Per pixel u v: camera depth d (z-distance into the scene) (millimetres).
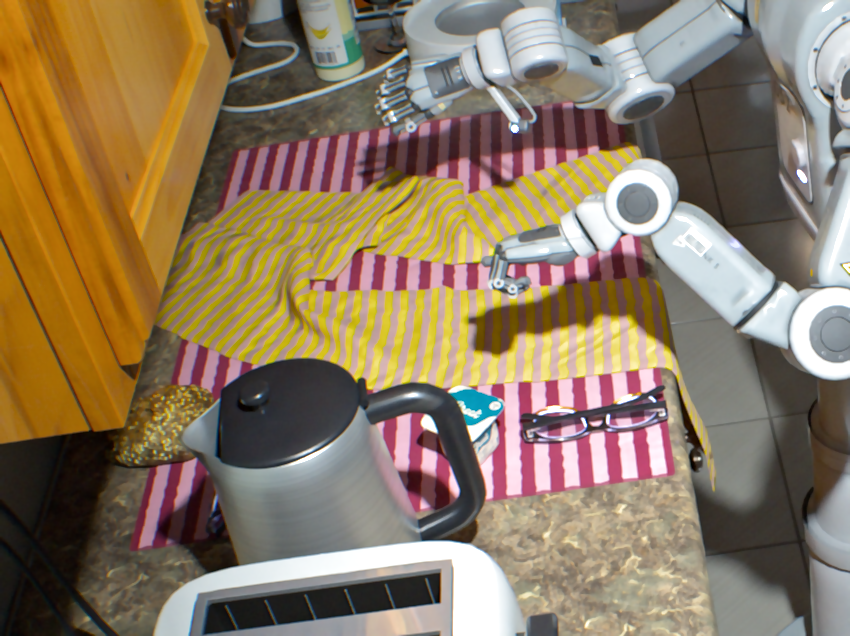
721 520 2533
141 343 772
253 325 1501
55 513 1299
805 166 1404
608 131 1772
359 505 1069
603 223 1198
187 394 1363
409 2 2103
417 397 1077
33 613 1203
